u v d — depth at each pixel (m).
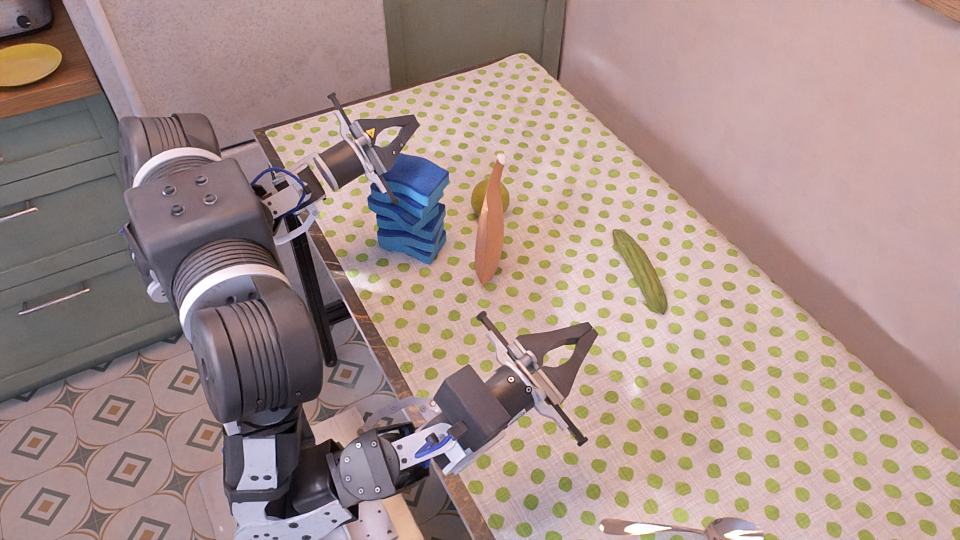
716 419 0.981
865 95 1.234
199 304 0.610
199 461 1.811
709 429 0.971
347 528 1.212
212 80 1.442
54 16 1.515
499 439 0.713
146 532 1.689
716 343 1.069
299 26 1.458
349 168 0.974
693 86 1.600
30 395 1.934
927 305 1.283
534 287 1.137
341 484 0.694
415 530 1.222
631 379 1.024
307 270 1.698
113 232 1.668
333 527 0.712
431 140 1.386
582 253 1.189
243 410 0.582
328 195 1.277
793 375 1.032
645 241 1.209
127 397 1.933
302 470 0.717
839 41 1.240
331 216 1.240
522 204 1.266
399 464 0.684
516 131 1.409
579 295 1.126
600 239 1.210
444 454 0.690
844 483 0.922
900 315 1.342
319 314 1.832
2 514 1.715
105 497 1.745
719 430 0.969
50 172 1.486
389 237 1.143
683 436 0.964
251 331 0.575
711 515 0.891
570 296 1.125
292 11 1.428
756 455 0.946
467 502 0.899
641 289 1.111
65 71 1.379
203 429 1.871
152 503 1.736
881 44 1.175
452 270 1.160
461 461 0.694
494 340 0.758
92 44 1.281
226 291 0.616
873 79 1.210
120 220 1.655
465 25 1.774
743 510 0.896
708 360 1.047
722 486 0.917
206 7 1.338
